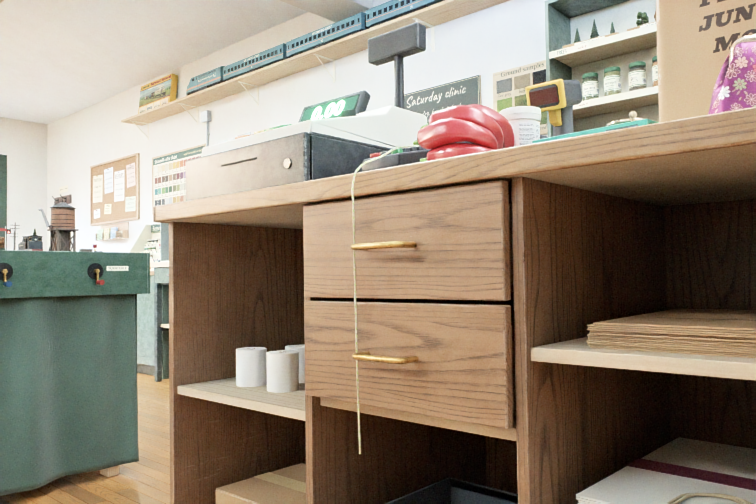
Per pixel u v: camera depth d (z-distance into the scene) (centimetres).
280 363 132.9
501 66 345.6
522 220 84.4
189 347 145.7
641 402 113.0
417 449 132.7
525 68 334.5
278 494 138.0
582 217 97.6
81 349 236.9
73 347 235.9
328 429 114.3
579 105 288.5
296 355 135.0
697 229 121.0
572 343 88.4
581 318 96.2
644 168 79.7
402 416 100.3
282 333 165.8
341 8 406.9
